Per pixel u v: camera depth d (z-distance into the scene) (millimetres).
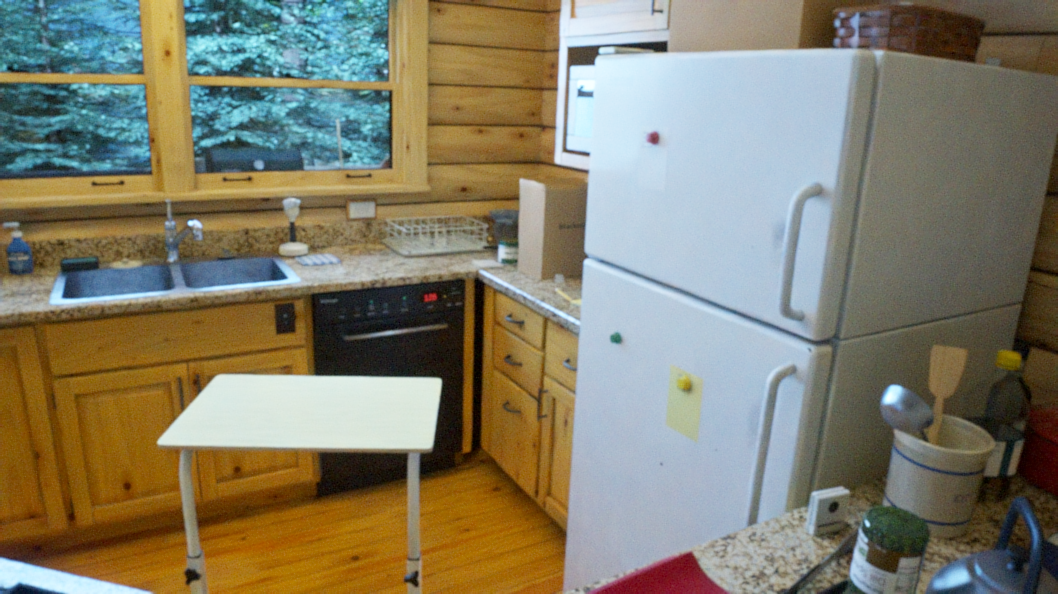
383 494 2925
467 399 3029
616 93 1703
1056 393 1618
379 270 2782
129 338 2319
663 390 1659
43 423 2248
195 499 2559
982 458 1135
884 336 1369
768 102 1307
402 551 2566
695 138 1485
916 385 1474
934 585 968
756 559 1115
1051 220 1597
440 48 3214
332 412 1728
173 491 2528
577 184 2728
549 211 2691
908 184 1287
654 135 1585
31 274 2523
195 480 2543
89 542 2501
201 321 2420
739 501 1473
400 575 2436
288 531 2645
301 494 2869
